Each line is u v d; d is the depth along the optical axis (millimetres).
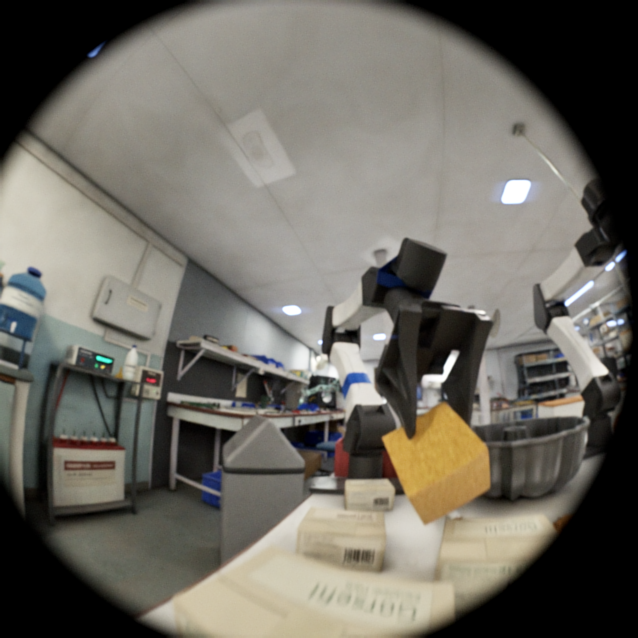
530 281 2083
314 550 145
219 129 1026
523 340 4413
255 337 3407
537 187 985
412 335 197
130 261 1617
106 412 1296
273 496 843
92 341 1278
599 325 1973
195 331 2307
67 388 1052
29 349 836
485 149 910
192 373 2200
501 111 653
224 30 505
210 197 1531
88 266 1263
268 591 64
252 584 67
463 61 500
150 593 432
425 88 702
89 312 1271
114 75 569
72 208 1092
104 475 975
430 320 228
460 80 597
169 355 1956
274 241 2030
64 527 563
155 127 943
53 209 954
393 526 201
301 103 892
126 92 686
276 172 1339
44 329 947
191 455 1984
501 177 1045
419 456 163
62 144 825
